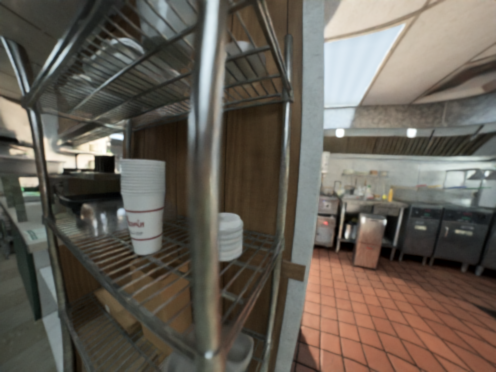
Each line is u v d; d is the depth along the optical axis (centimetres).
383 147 243.4
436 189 208.7
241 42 45.6
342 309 122.6
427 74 108.8
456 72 107.2
